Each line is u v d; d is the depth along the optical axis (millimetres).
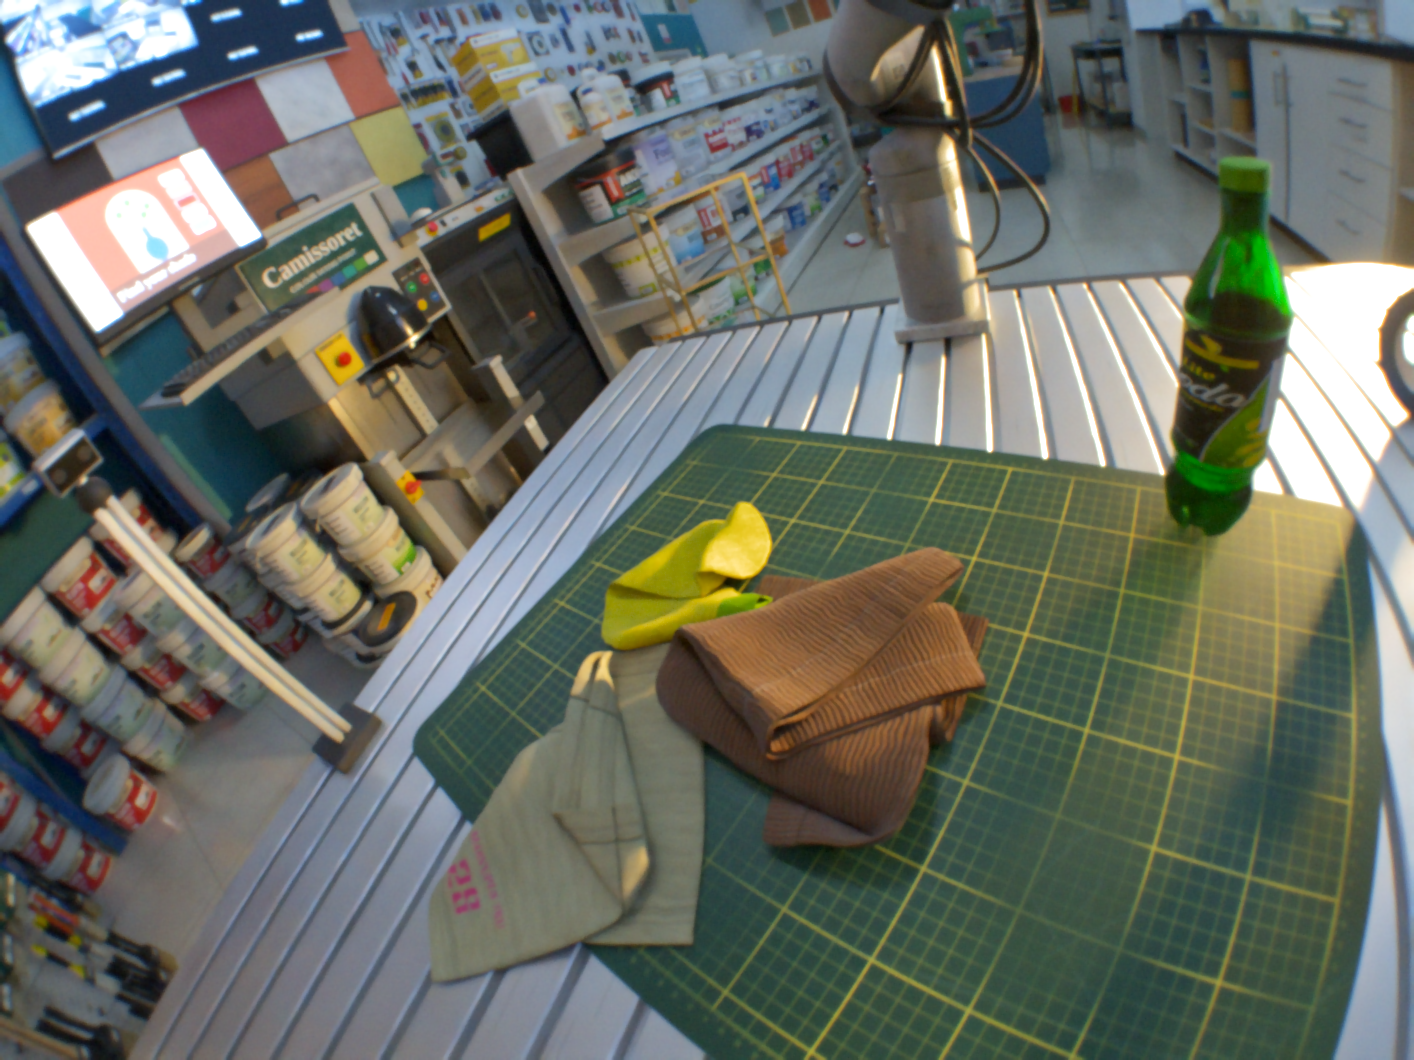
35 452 1461
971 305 580
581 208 2351
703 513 512
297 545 1425
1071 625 290
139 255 845
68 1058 371
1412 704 146
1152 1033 129
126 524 298
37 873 740
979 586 339
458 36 3484
